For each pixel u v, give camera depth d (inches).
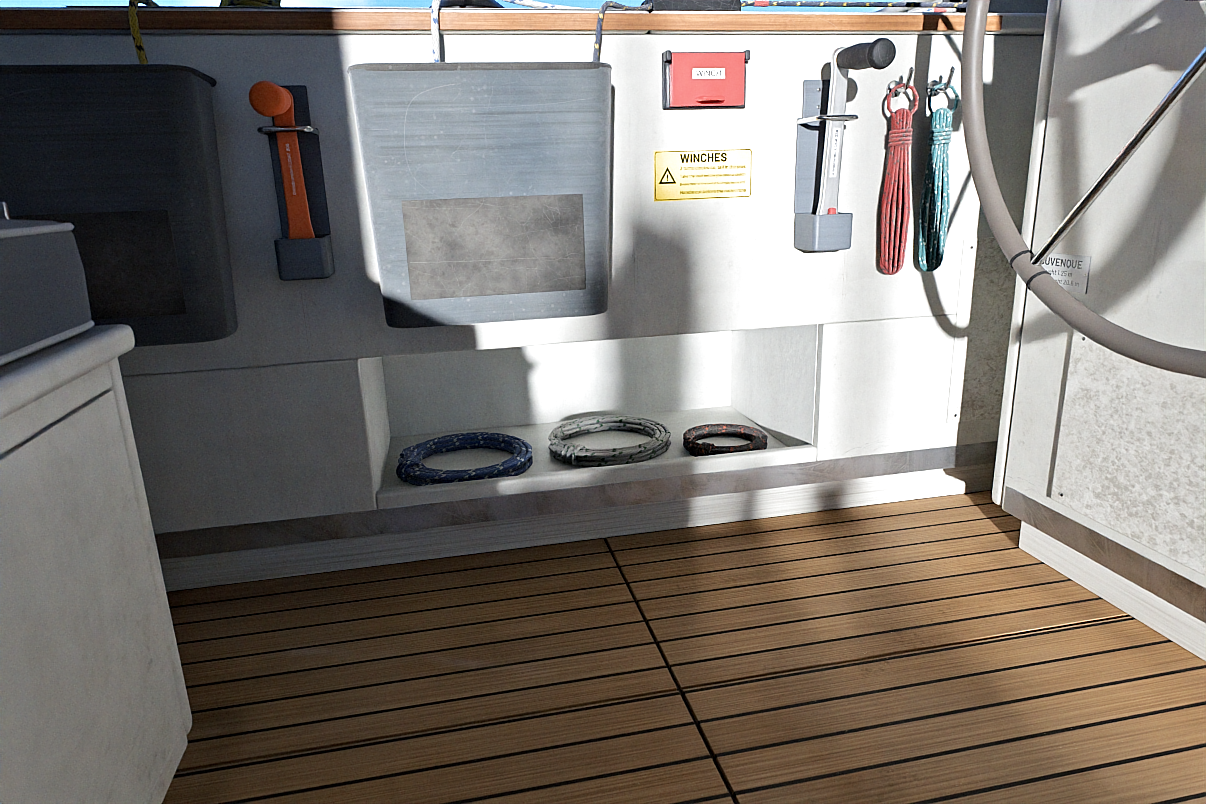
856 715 35.37
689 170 46.40
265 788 32.29
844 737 34.02
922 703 36.01
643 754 33.44
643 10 46.03
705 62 44.16
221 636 43.58
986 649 39.89
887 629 41.95
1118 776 31.30
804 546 51.68
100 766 23.27
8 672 19.09
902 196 48.56
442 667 40.03
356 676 39.54
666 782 31.84
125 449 27.04
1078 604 43.68
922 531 53.22
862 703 36.16
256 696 38.25
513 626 43.52
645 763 32.92
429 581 48.85
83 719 22.52
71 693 21.97
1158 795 30.28
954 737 33.78
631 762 33.00
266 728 35.92
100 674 23.78
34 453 21.15
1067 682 37.11
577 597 46.33
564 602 45.83
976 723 34.58
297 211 40.45
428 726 35.67
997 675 37.81
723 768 32.48
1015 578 46.69
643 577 48.39
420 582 48.77
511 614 44.75
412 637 42.81
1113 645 39.84
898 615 43.23
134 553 27.02
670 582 47.67
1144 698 35.81
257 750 34.52
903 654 39.72
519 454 55.91
